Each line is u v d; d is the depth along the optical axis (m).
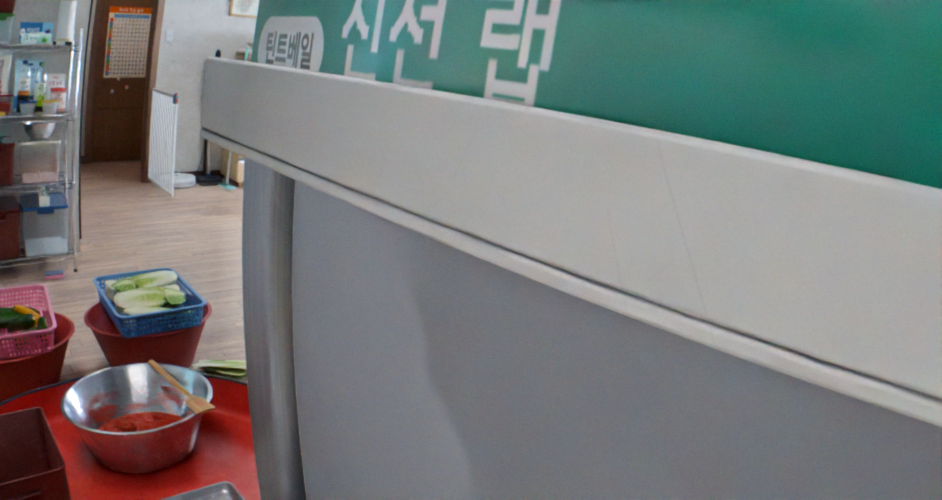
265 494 0.315
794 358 0.086
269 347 0.288
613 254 0.095
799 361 0.085
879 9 0.090
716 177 0.087
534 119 0.100
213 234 3.618
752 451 0.170
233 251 3.429
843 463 0.161
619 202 0.094
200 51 4.572
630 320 0.182
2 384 1.342
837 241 0.082
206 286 2.854
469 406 0.215
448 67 0.124
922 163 0.090
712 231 0.088
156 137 4.201
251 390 0.305
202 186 4.660
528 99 0.116
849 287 0.082
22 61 2.135
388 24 0.133
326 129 0.127
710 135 0.101
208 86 0.162
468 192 0.107
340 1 0.142
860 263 0.081
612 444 0.189
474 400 0.213
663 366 0.179
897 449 0.155
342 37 0.142
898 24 0.089
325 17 0.145
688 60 0.102
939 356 0.078
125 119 4.835
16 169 2.274
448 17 0.124
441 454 0.226
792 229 0.084
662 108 0.104
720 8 0.099
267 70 0.140
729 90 0.100
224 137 0.158
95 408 1.514
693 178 0.089
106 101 4.601
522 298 0.198
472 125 0.106
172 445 1.526
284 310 0.285
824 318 0.083
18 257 2.171
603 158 0.095
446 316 0.215
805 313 0.084
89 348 1.934
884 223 0.079
